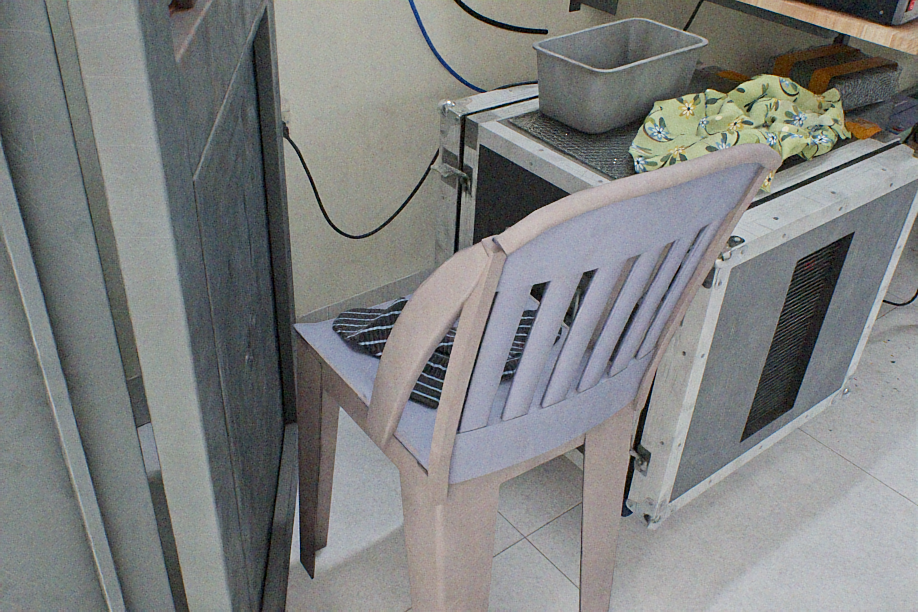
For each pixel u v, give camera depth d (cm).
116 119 53.4
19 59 49.5
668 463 122.8
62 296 58.0
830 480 154.9
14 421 60.2
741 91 135.1
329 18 142.1
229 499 79.6
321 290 169.4
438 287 72.4
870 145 132.5
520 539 140.4
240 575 85.7
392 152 164.0
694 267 87.6
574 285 73.7
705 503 148.8
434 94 163.7
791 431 149.3
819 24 129.9
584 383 89.3
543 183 124.6
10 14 48.1
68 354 60.4
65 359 60.4
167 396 66.0
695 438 125.0
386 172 165.4
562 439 94.6
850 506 150.0
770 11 140.8
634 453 126.5
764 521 146.2
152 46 52.9
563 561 137.1
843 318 139.5
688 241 80.4
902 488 154.2
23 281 54.4
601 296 77.6
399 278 181.4
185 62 61.9
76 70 121.2
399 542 138.6
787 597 133.7
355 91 152.2
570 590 132.7
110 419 65.2
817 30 135.7
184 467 70.2
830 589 135.3
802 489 152.7
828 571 138.2
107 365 62.8
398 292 183.0
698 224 78.7
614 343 86.8
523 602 130.5
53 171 53.7
